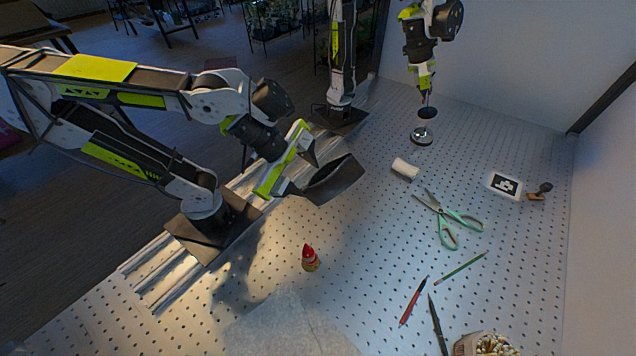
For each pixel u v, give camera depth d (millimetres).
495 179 750
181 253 574
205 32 4291
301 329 473
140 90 308
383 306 511
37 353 458
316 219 655
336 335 474
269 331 473
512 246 606
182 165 483
